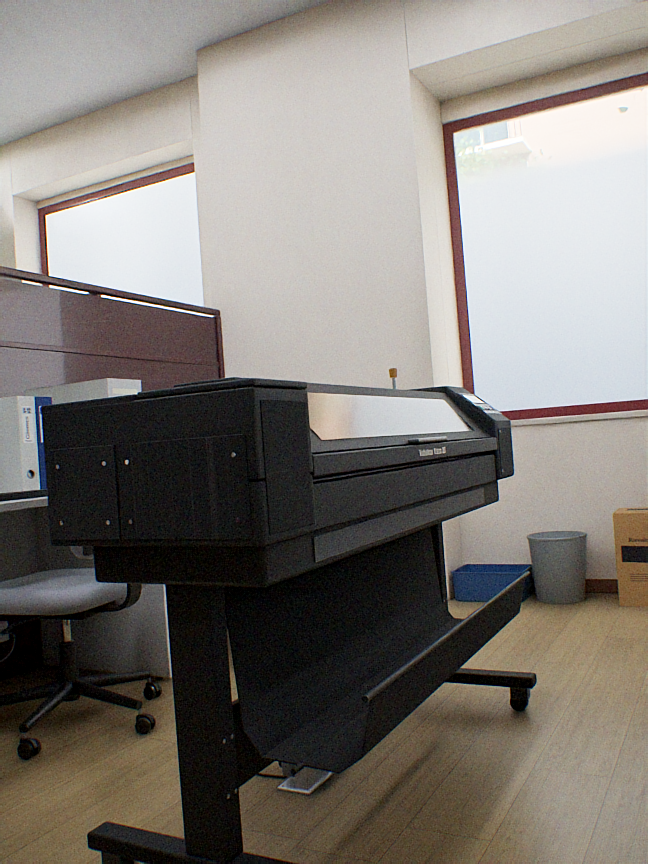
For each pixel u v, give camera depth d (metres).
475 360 4.439
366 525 1.562
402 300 4.088
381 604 2.021
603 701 2.348
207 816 1.381
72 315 3.582
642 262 4.014
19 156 5.758
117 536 1.285
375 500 1.544
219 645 1.387
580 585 3.715
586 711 2.277
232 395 1.177
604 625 3.244
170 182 5.432
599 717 2.220
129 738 2.327
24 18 4.182
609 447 3.856
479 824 1.659
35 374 3.364
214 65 4.621
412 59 4.038
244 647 1.469
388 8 4.095
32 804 1.904
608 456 3.859
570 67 4.128
